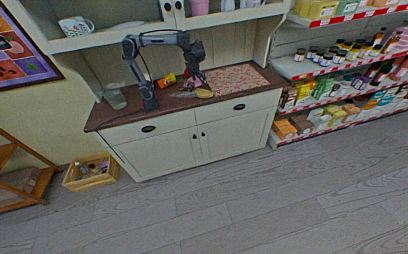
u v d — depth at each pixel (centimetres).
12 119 128.8
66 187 151.1
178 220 135.1
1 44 95.5
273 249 115.9
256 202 139.5
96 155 171.7
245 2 98.6
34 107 126.6
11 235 138.9
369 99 180.1
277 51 141.0
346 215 126.5
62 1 89.1
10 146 139.3
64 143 157.5
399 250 109.4
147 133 113.8
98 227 137.0
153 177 155.5
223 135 138.8
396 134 175.5
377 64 152.5
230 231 126.1
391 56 131.6
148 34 83.3
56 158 168.1
